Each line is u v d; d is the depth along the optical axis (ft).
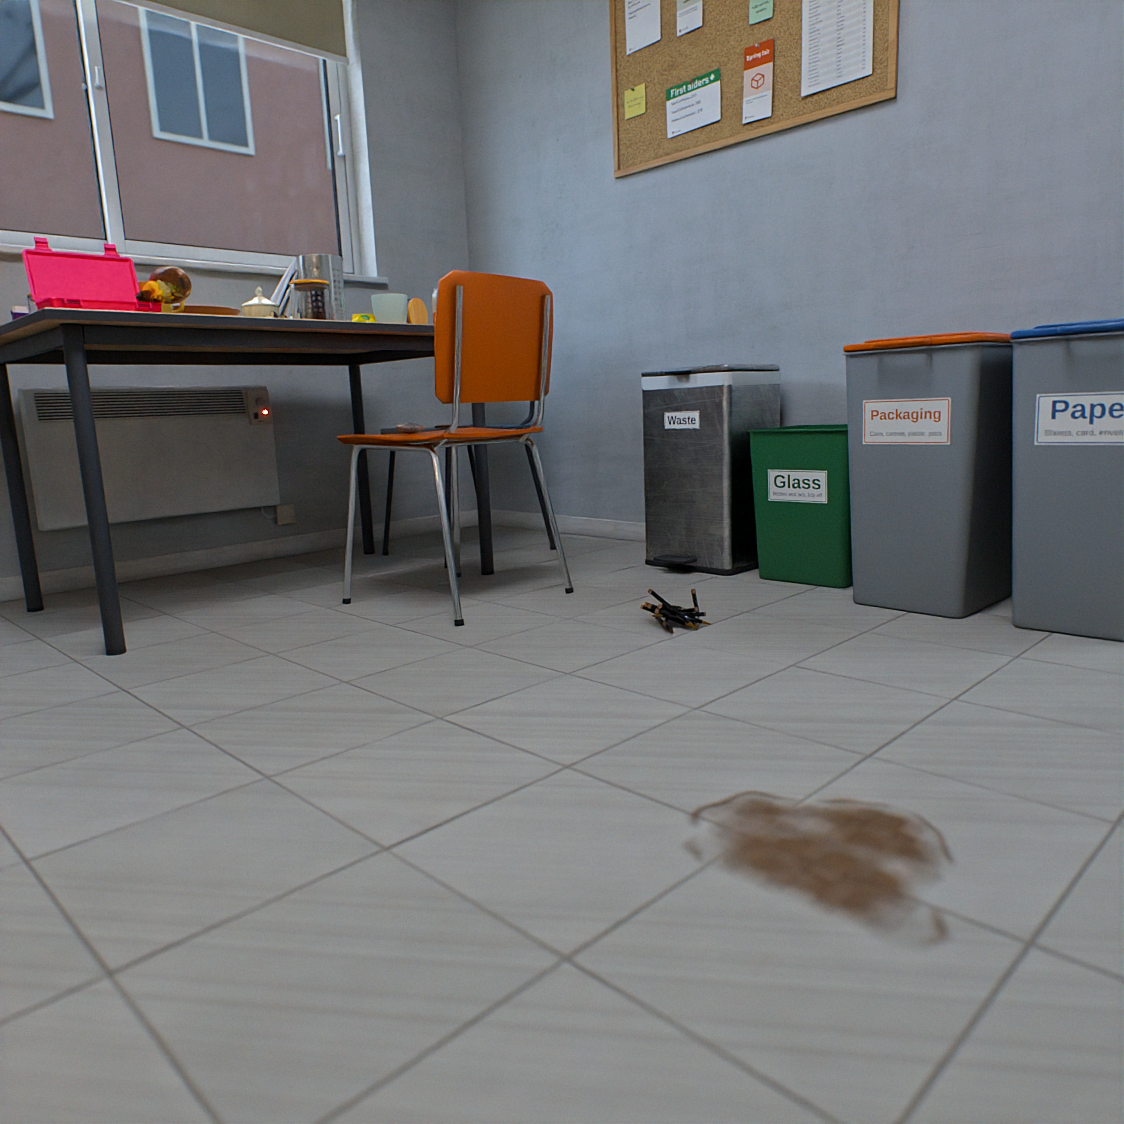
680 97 8.968
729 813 3.469
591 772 3.908
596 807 3.570
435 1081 2.144
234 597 8.063
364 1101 2.090
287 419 10.205
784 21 8.051
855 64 7.630
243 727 4.659
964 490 6.049
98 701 5.194
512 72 10.697
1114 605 5.520
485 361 6.702
